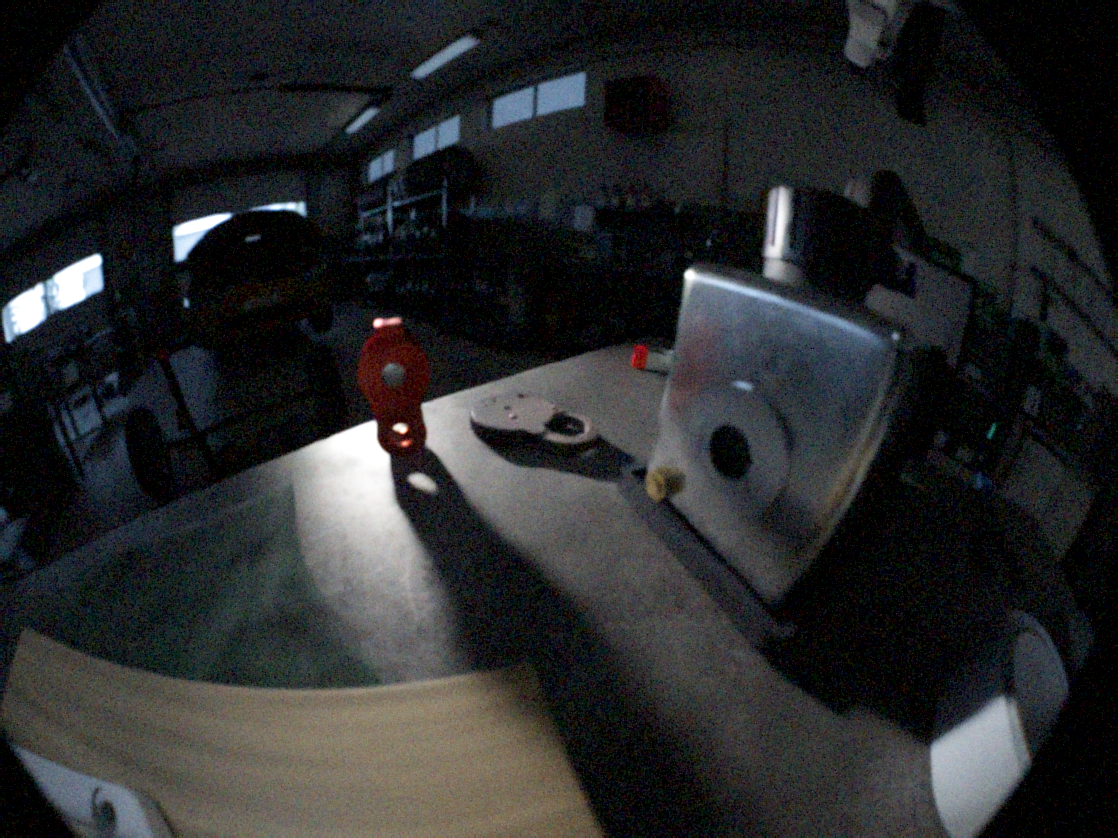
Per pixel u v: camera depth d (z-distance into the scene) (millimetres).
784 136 1478
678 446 151
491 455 225
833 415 79
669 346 503
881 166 1046
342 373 2704
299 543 144
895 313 92
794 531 96
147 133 1370
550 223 3274
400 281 4614
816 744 61
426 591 133
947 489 182
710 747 74
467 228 3866
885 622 96
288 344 3613
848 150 1178
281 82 1974
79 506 880
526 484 201
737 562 121
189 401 2186
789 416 95
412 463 213
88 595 68
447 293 3980
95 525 841
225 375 2726
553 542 162
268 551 136
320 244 6235
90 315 2724
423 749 68
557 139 2791
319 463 206
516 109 3073
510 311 3132
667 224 2472
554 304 3114
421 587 135
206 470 1425
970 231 678
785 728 72
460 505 182
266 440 1734
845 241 70
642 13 1390
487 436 235
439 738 72
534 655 111
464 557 151
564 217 3133
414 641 112
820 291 79
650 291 2825
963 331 107
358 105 3250
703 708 88
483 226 3942
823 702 75
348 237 6633
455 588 136
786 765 59
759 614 104
